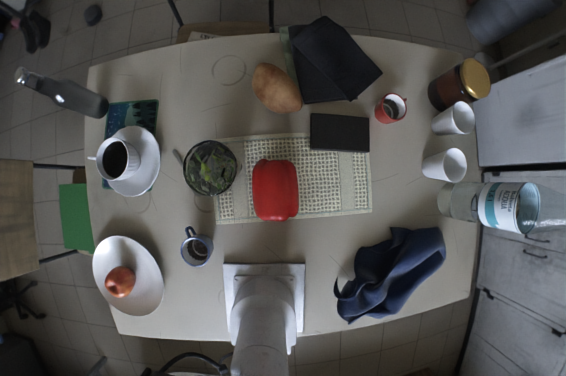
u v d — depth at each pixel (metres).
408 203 0.427
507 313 0.947
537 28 0.819
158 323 0.414
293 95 0.349
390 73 0.404
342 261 0.426
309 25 0.364
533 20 0.755
